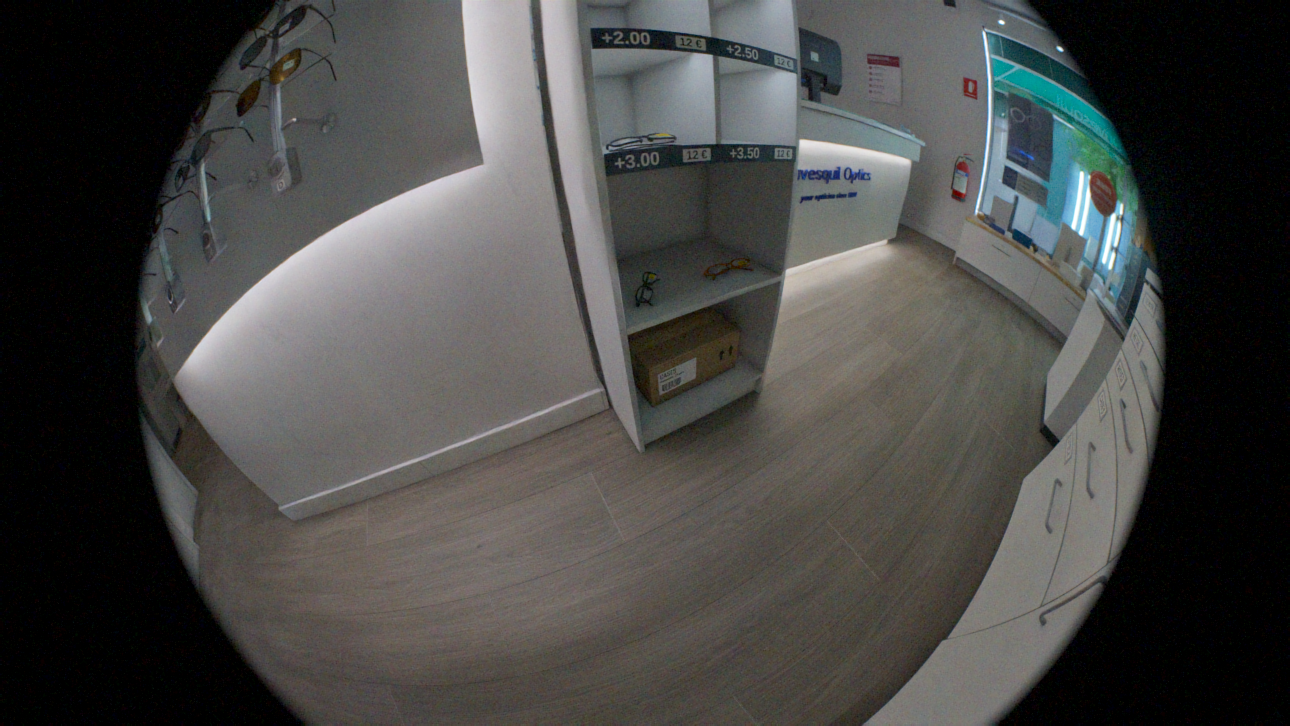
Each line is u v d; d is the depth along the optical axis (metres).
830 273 1.645
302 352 0.437
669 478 0.810
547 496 0.780
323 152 0.246
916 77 1.481
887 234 1.853
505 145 0.485
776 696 0.332
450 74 0.299
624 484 0.804
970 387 0.881
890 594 0.452
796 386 1.021
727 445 0.875
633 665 0.435
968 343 1.083
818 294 1.470
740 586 0.565
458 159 0.395
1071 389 0.417
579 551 0.659
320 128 0.215
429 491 0.771
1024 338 1.042
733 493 0.757
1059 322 0.908
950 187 1.837
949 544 0.485
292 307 0.382
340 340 0.492
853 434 0.841
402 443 0.713
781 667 0.390
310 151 0.227
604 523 0.718
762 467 0.806
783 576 0.566
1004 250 1.281
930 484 0.646
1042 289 1.021
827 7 1.671
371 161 0.312
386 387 0.612
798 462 0.801
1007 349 1.002
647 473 0.826
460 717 0.253
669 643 0.475
